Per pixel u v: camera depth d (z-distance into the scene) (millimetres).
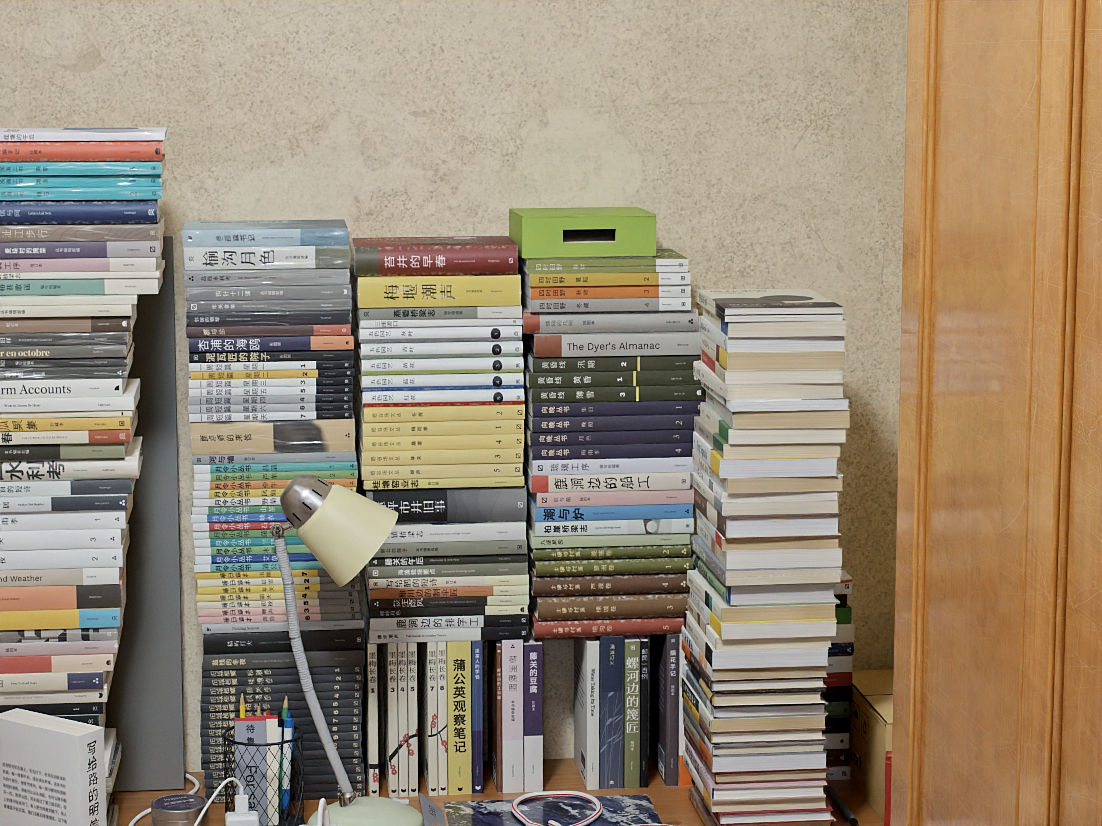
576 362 3200
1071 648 1727
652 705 3417
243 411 3165
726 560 3000
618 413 3219
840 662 3311
